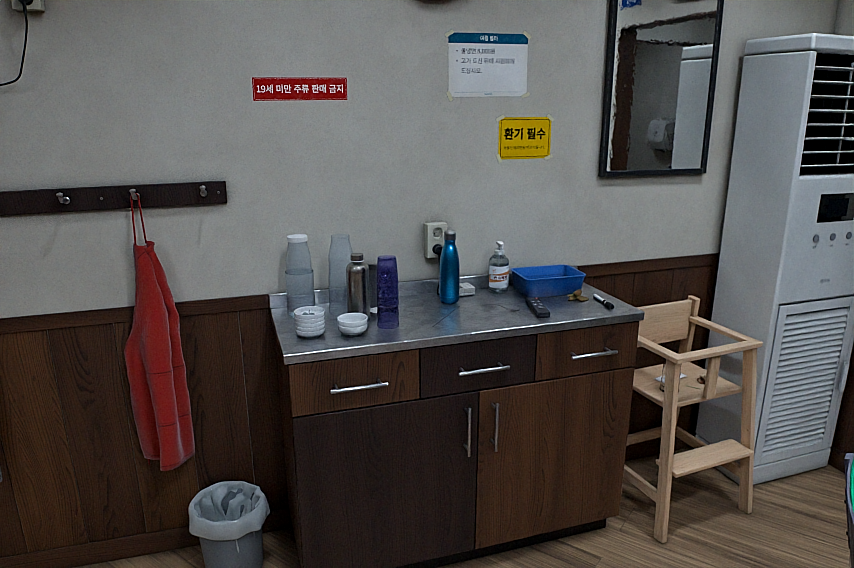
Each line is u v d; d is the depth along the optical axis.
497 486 2.100
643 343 2.309
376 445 1.913
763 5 2.427
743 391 2.384
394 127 2.112
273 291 2.136
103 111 1.831
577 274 2.311
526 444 2.089
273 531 2.382
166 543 2.260
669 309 2.537
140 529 2.220
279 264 2.117
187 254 2.016
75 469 2.091
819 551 2.231
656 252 2.585
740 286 2.542
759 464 2.608
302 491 1.878
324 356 1.776
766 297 2.419
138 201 1.877
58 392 2.011
